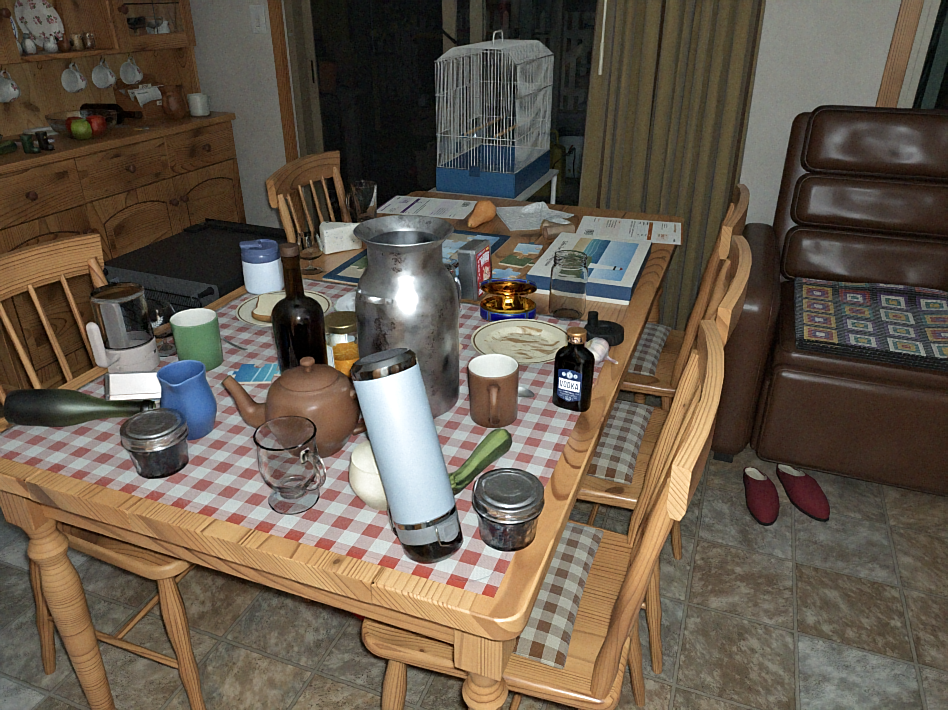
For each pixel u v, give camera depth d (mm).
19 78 2813
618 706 1550
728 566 1925
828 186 2432
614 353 1383
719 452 2304
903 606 1804
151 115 3198
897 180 2376
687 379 1169
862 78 2528
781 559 1950
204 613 1778
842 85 2557
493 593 833
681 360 1823
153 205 2990
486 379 1100
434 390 1137
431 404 1146
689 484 811
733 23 2559
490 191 2550
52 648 1593
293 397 1018
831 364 2052
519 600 825
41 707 1548
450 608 818
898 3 2403
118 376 1127
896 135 2329
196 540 936
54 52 2686
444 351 1121
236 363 1341
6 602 1811
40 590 1499
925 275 2393
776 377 2103
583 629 1165
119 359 1264
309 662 1650
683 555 1962
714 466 2327
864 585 1866
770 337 2112
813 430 2122
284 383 1033
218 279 2182
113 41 2864
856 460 2109
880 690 1588
